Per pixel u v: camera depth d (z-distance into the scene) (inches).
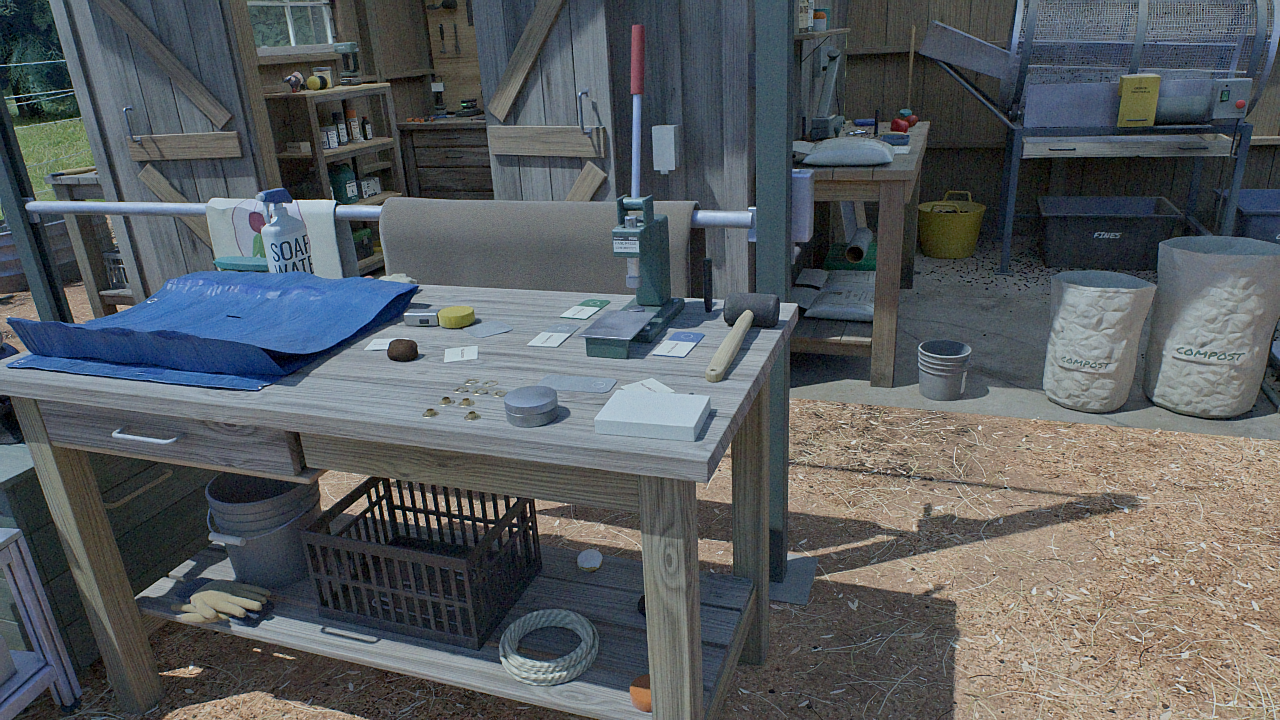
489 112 132.42
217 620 73.76
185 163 153.64
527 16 122.82
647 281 67.77
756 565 75.28
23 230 110.46
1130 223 184.57
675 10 119.01
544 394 51.58
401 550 67.29
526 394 51.74
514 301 75.07
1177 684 73.99
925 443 118.20
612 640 68.84
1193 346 117.24
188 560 83.32
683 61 121.87
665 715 55.48
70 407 64.86
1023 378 136.88
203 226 156.95
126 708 78.08
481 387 56.92
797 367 146.64
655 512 49.86
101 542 72.45
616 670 66.10
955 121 219.22
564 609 70.42
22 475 74.00
